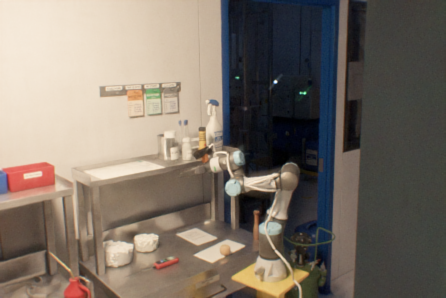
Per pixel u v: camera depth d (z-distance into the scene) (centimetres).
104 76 193.6
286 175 163.6
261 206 533.8
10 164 173.5
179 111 221.6
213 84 233.2
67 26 180.4
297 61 737.9
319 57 701.8
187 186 231.3
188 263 186.9
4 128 170.3
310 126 669.4
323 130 310.1
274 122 720.1
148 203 217.2
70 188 153.4
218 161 181.5
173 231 222.6
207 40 226.8
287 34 746.9
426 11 28.3
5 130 170.7
